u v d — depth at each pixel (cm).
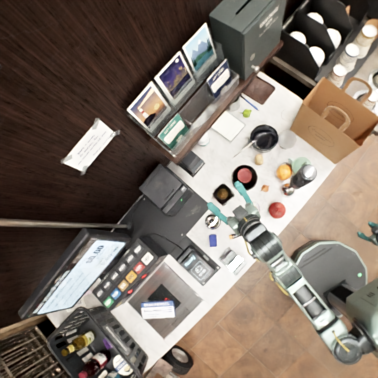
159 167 111.6
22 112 47.3
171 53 69.9
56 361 123.3
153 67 68.6
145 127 79.9
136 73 65.2
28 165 57.8
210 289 112.2
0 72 38.7
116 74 60.2
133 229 123.2
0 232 64.4
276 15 71.5
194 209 118.2
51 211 77.2
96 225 96.7
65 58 46.6
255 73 89.5
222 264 112.5
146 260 105.1
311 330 176.9
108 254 86.7
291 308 182.8
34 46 40.2
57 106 53.3
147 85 72.2
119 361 106.0
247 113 114.8
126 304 120.1
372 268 172.5
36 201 68.5
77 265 76.3
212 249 114.4
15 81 41.9
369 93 75.3
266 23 70.4
